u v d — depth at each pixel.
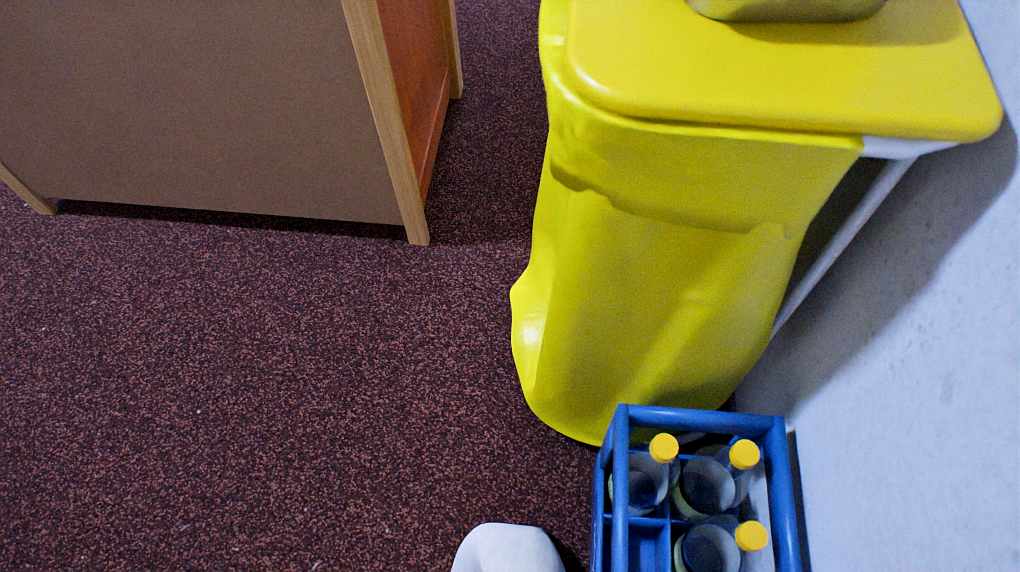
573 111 0.410
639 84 0.385
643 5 0.425
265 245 1.197
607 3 0.427
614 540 0.654
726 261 0.503
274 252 1.188
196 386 1.051
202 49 0.826
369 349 1.080
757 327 0.611
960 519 0.417
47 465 0.984
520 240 1.190
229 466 0.980
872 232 0.578
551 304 0.663
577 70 0.396
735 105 0.377
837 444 0.610
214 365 1.070
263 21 0.775
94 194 1.167
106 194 1.162
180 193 1.132
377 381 1.050
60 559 0.911
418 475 0.968
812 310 0.700
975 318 0.422
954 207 0.456
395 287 1.143
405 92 1.004
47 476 0.975
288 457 0.986
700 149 0.402
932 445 0.457
